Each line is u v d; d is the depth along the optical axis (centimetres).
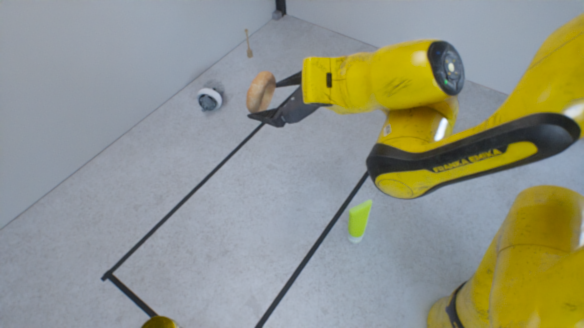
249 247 88.5
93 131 103.3
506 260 48.1
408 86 45.9
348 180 99.2
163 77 115.2
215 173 102.2
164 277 84.8
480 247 86.4
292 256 86.7
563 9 93.1
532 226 48.6
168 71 115.8
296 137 109.1
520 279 44.4
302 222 92.0
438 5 110.8
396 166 48.1
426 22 116.6
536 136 36.4
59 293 83.4
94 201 98.0
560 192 50.8
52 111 91.3
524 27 101.1
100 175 103.2
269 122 63.5
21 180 92.6
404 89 46.4
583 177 97.1
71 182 102.1
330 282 82.7
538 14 97.0
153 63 109.7
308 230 90.6
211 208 95.4
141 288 83.4
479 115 111.8
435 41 45.6
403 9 118.2
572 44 34.6
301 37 139.3
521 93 37.6
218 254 87.7
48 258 88.7
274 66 129.5
